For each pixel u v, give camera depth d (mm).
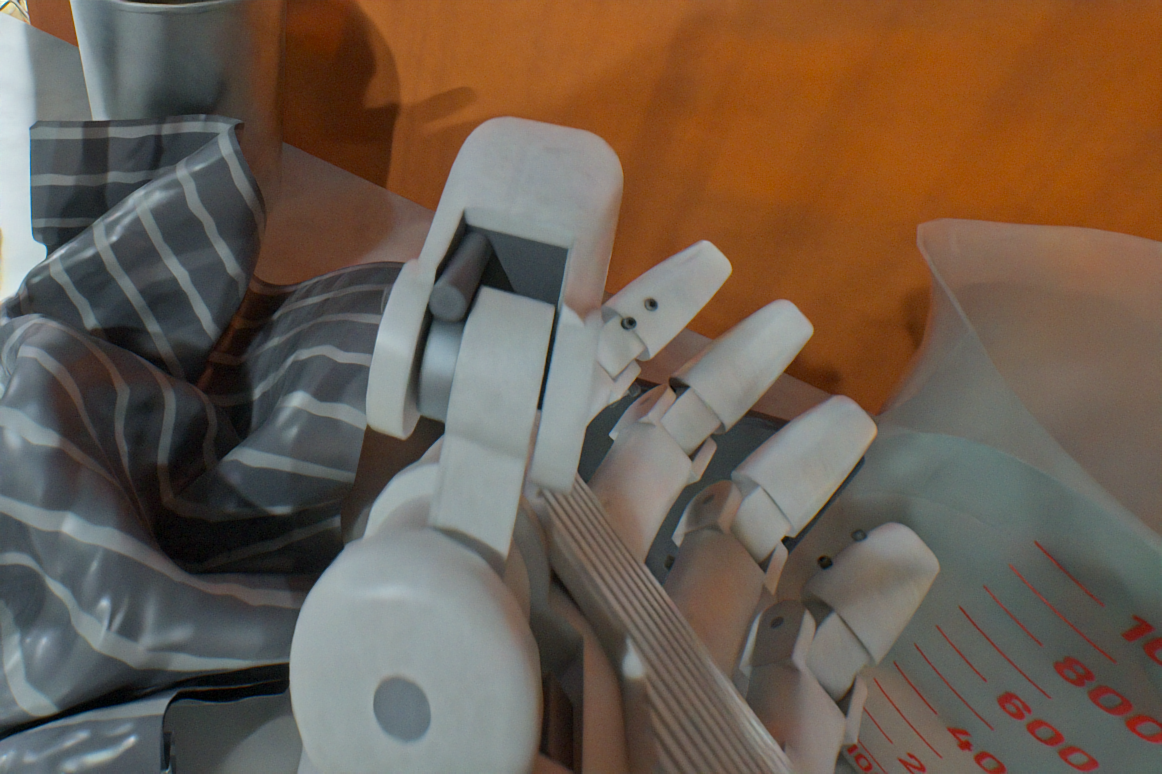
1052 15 253
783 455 146
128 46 305
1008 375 230
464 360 58
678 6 321
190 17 297
